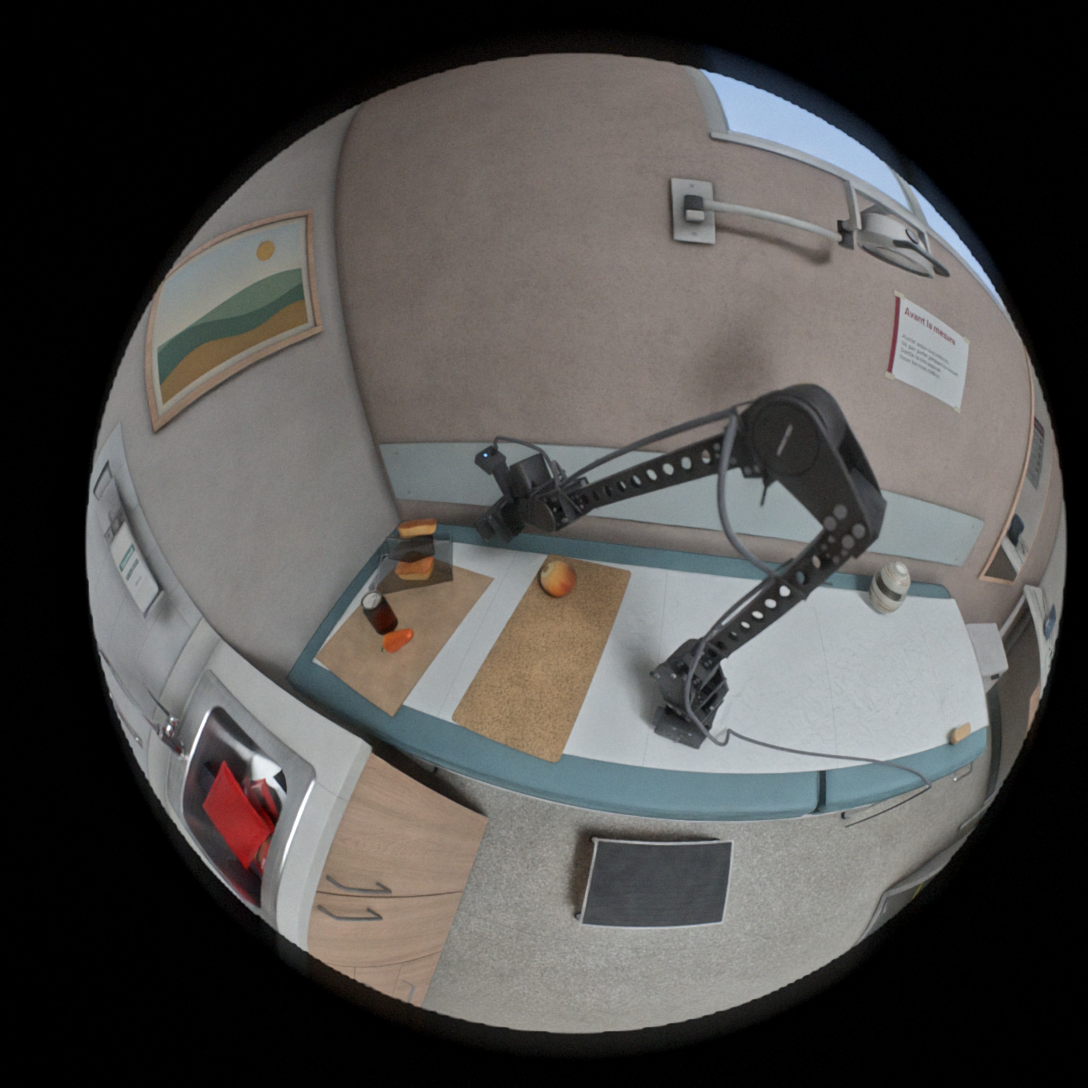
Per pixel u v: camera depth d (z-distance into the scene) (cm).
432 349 76.0
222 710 37.2
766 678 63.8
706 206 40.1
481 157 40.7
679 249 51.2
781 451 23.0
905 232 12.4
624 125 31.8
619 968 48.0
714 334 61.3
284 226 35.3
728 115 23.6
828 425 20.2
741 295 54.2
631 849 72.6
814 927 40.1
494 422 86.6
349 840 32.8
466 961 47.6
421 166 41.4
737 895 66.4
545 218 51.5
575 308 64.4
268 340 50.2
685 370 68.1
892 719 49.0
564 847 89.6
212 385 38.5
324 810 29.0
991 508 54.3
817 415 20.0
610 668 69.3
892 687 54.8
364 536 101.1
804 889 59.1
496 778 52.7
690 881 62.1
